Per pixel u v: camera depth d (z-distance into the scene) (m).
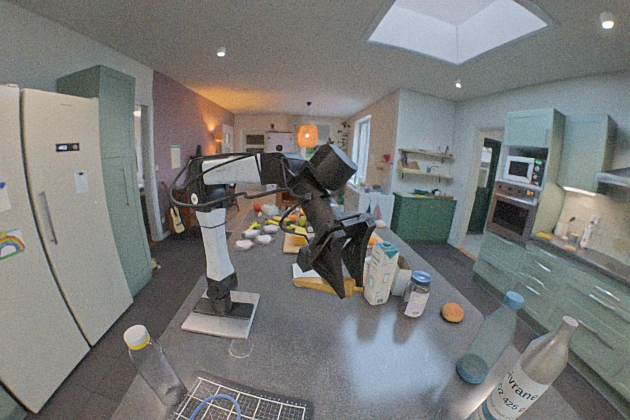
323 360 0.475
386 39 1.763
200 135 4.220
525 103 1.825
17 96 0.465
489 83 2.069
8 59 0.493
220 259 0.529
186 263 2.436
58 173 0.829
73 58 1.050
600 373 0.561
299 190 0.362
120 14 1.007
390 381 0.407
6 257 0.488
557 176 1.352
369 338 0.548
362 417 0.325
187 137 3.656
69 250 0.927
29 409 0.394
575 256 1.009
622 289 0.589
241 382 0.393
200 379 0.378
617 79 0.671
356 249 0.333
